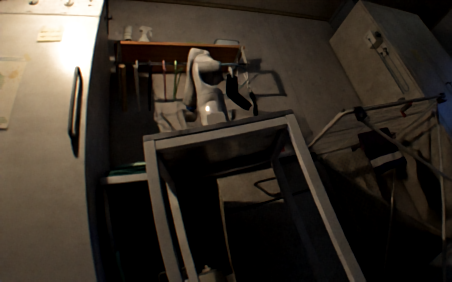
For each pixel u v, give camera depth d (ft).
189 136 1.999
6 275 0.937
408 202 6.303
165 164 2.201
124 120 4.124
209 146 2.351
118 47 3.984
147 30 4.964
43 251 1.269
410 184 6.456
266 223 2.992
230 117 5.438
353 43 8.190
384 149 5.018
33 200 1.450
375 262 4.780
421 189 6.187
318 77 7.717
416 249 5.418
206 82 2.920
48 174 1.668
